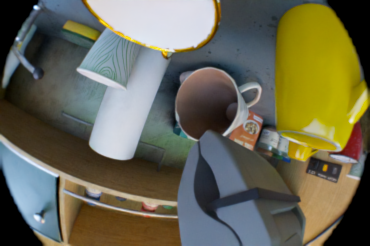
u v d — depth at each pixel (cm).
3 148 11.5
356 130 12.3
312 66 5.6
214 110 36.2
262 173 8.1
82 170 21.4
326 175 39.6
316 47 5.2
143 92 23.2
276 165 70.0
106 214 38.0
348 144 13.4
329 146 6.4
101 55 13.4
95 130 21.8
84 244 21.2
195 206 7.9
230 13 11.1
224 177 7.2
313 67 5.5
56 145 23.8
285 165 65.2
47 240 23.6
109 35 13.7
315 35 5.1
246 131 43.4
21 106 26.0
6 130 13.3
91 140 22.0
